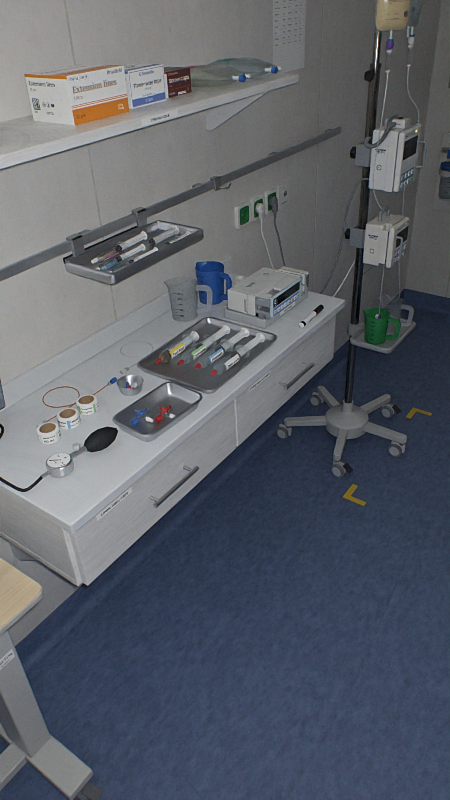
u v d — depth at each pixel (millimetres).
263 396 1774
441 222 3515
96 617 2085
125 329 1843
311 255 2701
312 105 2336
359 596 2101
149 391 1602
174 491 1471
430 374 3212
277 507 2470
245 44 1914
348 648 1942
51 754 1618
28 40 1330
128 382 1604
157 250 1554
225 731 1748
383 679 1852
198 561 2263
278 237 2346
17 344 1553
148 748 1721
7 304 1492
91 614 2096
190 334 1833
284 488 2559
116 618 2078
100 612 2101
